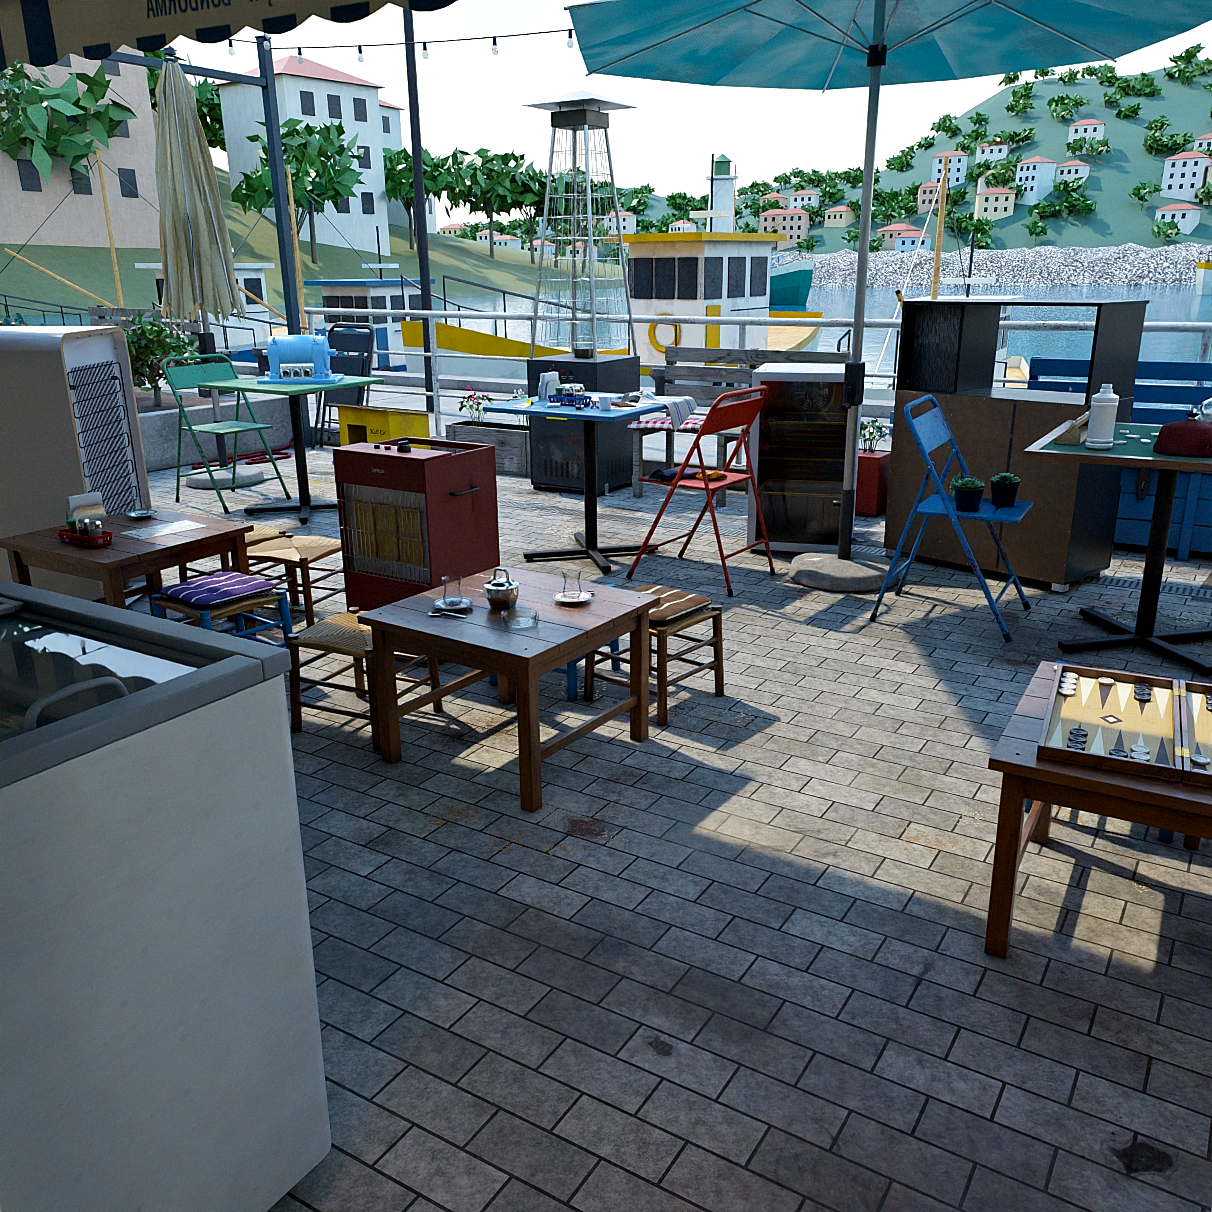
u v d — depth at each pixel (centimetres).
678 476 448.8
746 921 230.6
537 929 228.5
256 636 407.1
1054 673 246.9
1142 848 258.5
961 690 352.4
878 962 217.1
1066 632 405.8
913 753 307.9
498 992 209.2
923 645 393.5
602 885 244.2
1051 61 479.3
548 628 280.2
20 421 400.6
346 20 314.0
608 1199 163.6
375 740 311.7
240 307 671.7
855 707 339.7
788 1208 162.0
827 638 401.7
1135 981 211.7
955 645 393.2
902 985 210.4
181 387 614.2
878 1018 201.4
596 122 607.0
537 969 215.7
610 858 255.2
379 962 218.6
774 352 615.0
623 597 305.5
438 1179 167.5
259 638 378.1
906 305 477.8
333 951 222.3
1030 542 455.5
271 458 643.2
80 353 415.2
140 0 355.2
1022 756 206.2
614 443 651.1
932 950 220.8
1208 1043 195.5
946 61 488.5
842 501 466.5
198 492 669.0
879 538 544.4
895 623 417.5
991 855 255.5
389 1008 205.2
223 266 653.0
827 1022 200.4
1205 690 233.0
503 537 554.0
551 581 321.5
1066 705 227.7
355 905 237.9
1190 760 202.4
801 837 263.7
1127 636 389.1
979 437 463.2
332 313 808.8
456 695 352.1
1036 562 455.3
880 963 216.8
